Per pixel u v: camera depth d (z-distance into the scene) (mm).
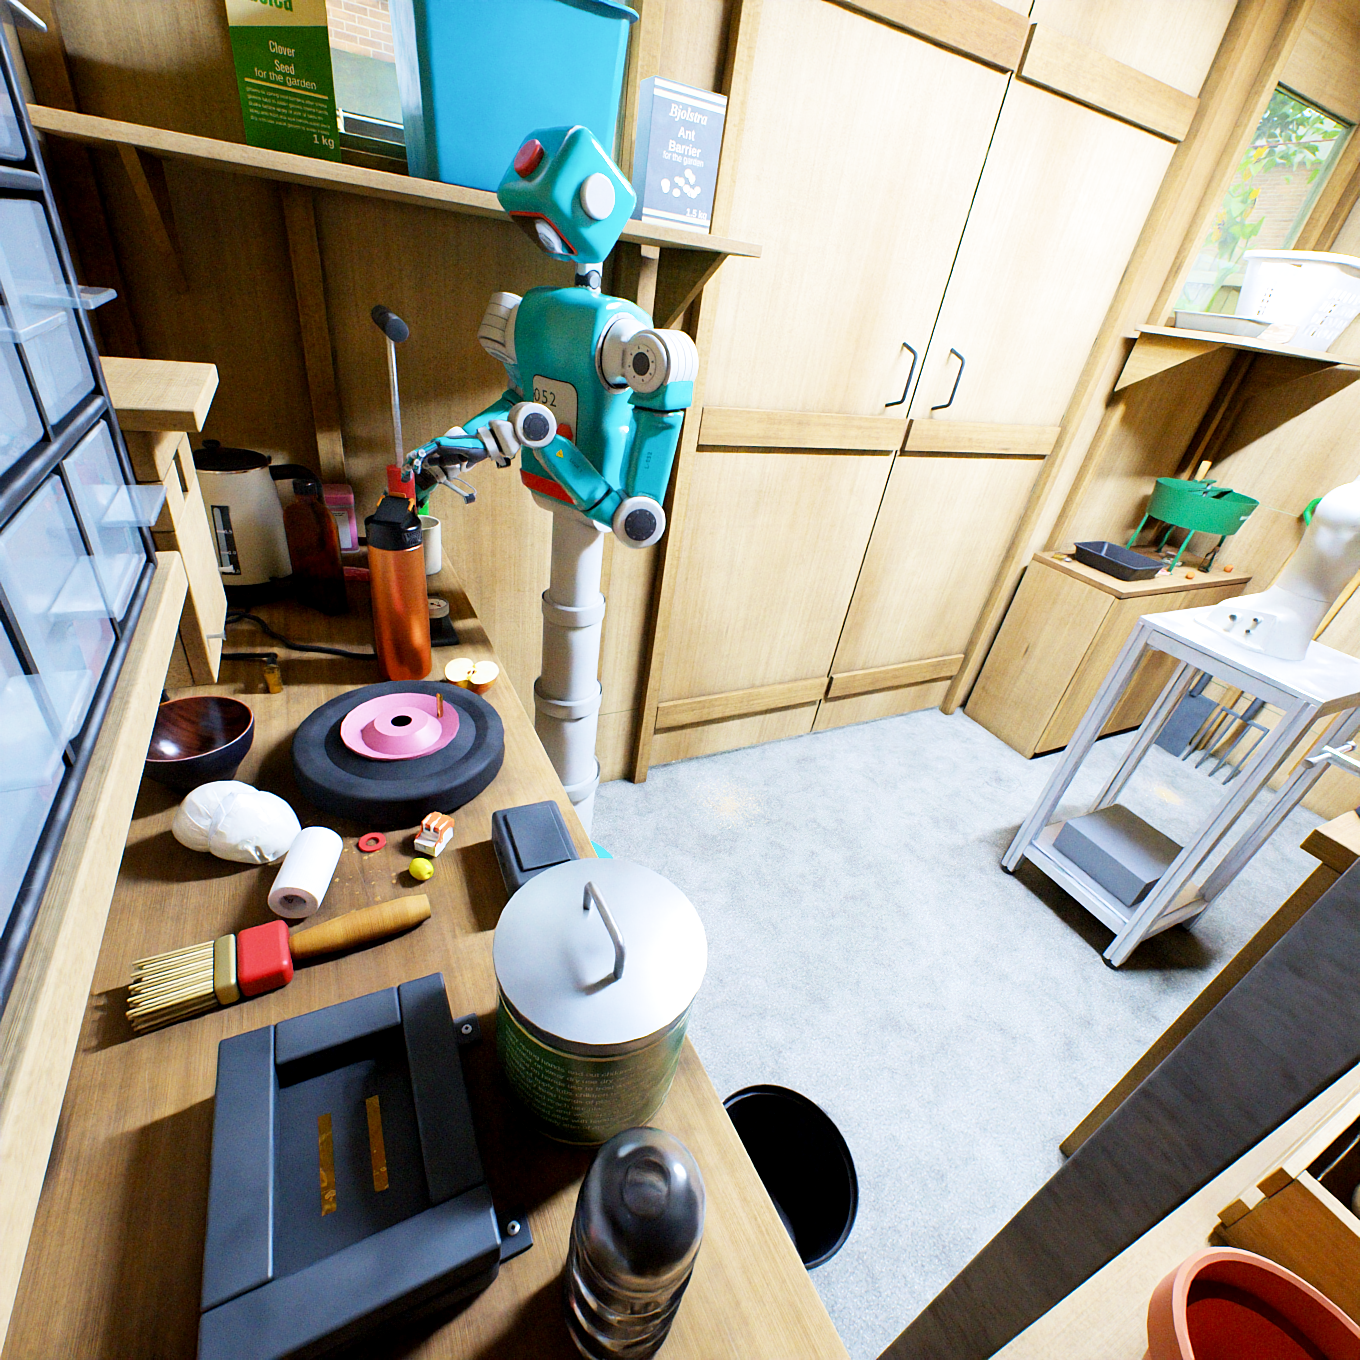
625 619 1868
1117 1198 258
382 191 930
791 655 2260
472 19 857
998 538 2425
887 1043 1532
